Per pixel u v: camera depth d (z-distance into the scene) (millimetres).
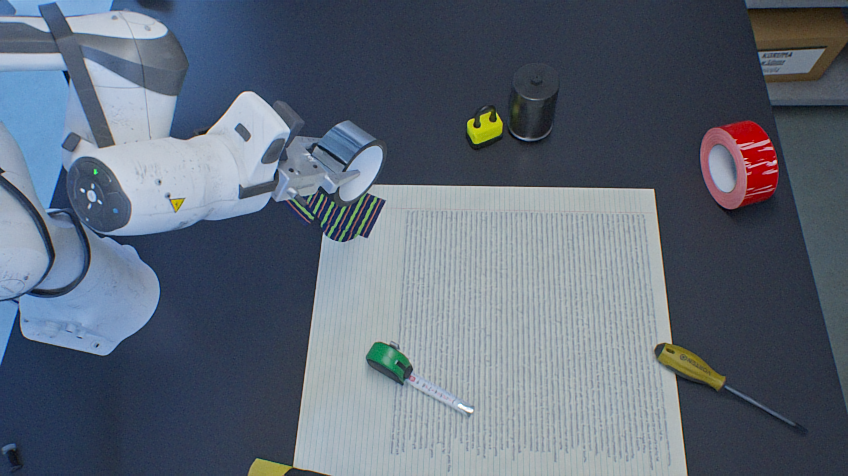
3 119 2183
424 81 1228
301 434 961
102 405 999
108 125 609
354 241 1092
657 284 1027
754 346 975
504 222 1090
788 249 1038
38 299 974
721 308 1004
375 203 1118
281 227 1113
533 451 931
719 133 1017
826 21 1743
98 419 990
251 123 656
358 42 1279
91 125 601
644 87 1190
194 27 1324
